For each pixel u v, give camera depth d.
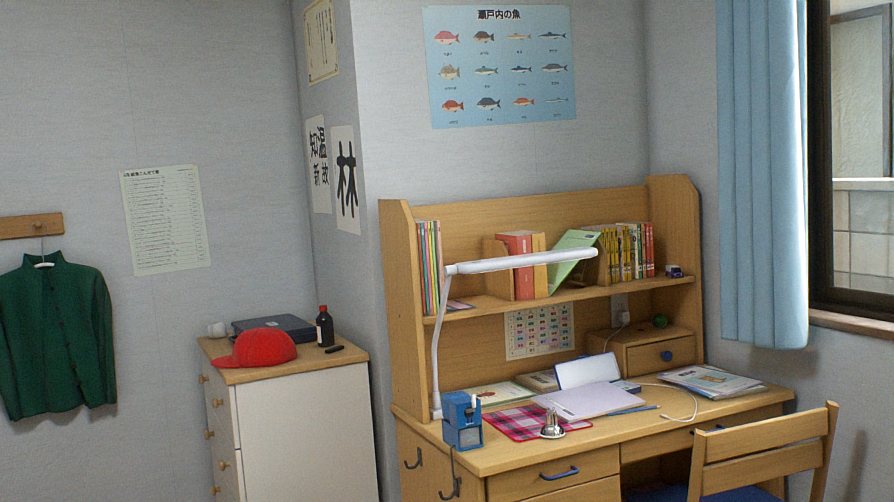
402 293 2.220
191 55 2.761
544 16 2.537
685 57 2.536
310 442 2.362
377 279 2.375
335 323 2.800
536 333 2.568
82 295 2.613
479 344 2.486
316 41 2.624
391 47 2.337
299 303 2.986
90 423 2.719
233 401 2.260
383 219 2.296
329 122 2.595
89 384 2.637
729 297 2.255
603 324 2.675
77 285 2.617
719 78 2.195
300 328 2.594
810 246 2.274
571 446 1.960
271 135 2.895
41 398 2.616
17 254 2.588
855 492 2.130
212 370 2.551
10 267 2.583
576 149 2.627
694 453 1.884
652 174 2.748
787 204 2.069
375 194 2.352
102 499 2.753
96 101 2.649
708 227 2.527
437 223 2.186
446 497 2.006
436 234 2.199
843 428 2.143
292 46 2.901
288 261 2.957
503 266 2.076
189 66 2.761
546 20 2.541
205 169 2.809
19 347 2.561
